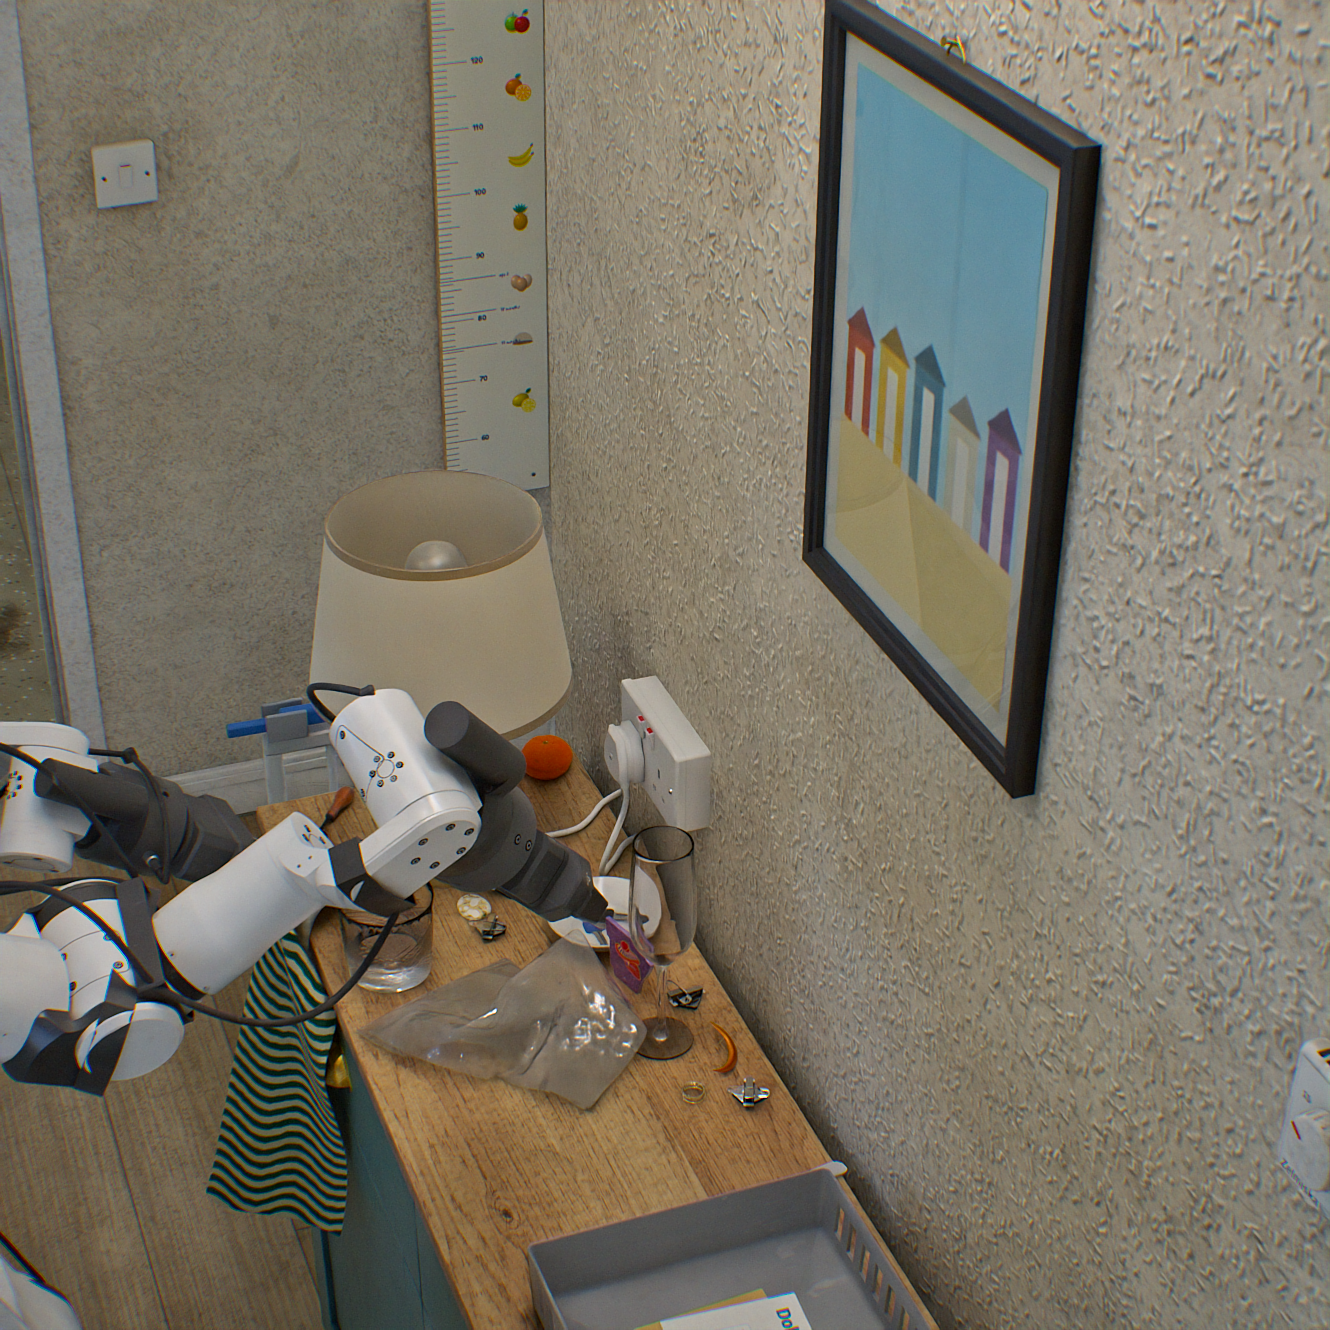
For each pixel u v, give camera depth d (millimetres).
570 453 2367
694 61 1853
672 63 1899
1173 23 1203
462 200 3399
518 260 3481
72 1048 1589
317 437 3524
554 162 2244
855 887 1854
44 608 3529
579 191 2188
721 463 1965
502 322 3523
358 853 1593
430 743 1604
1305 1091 1235
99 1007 1583
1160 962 1406
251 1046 2274
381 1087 2036
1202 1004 1366
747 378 1873
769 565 1904
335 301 3423
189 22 3132
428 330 3501
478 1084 2042
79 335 3302
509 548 2259
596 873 2307
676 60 1890
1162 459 1300
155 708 3655
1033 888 1554
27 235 3186
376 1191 2180
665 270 2007
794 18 1656
